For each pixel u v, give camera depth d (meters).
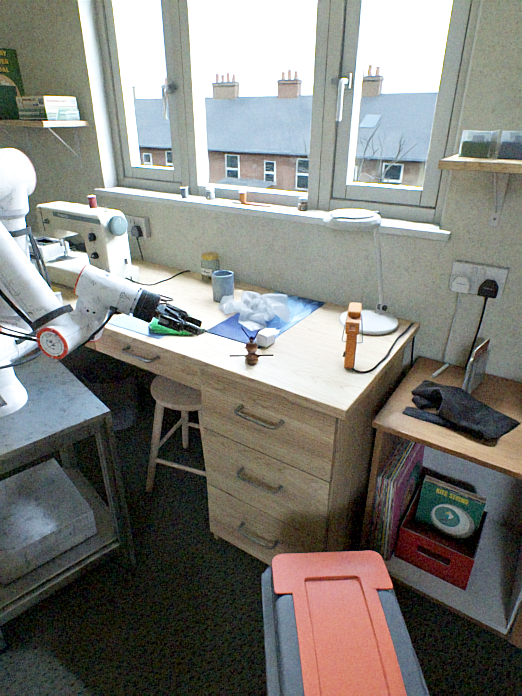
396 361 1.433
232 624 1.334
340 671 0.765
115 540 1.429
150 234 2.040
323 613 0.849
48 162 2.249
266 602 0.928
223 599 1.402
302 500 1.245
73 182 2.202
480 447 1.090
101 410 1.223
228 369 1.181
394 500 1.314
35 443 1.111
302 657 0.777
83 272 1.075
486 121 1.196
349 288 1.597
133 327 1.408
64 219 1.640
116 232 1.560
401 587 1.439
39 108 1.867
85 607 1.379
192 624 1.334
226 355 1.248
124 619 1.347
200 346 1.296
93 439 2.089
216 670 1.224
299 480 1.222
